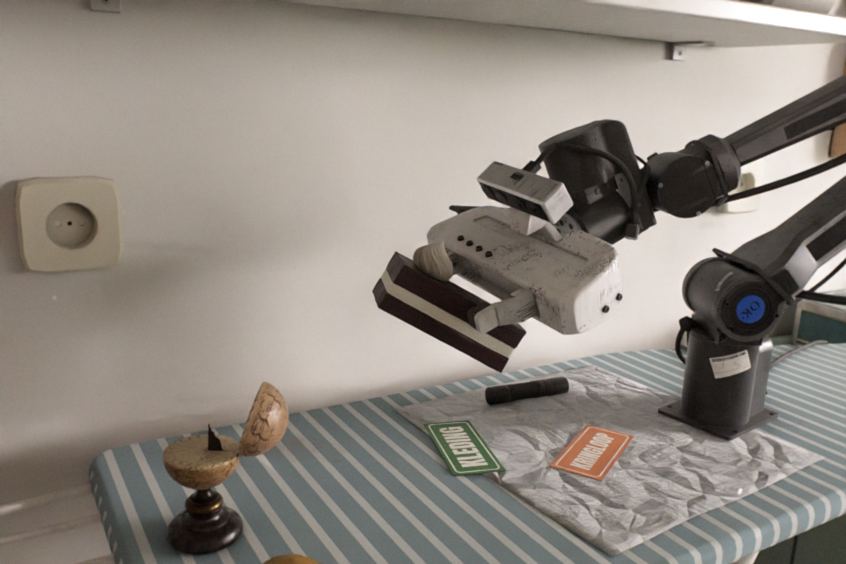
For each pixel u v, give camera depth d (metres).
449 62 0.808
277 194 0.741
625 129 0.648
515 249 0.633
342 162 0.770
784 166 1.153
